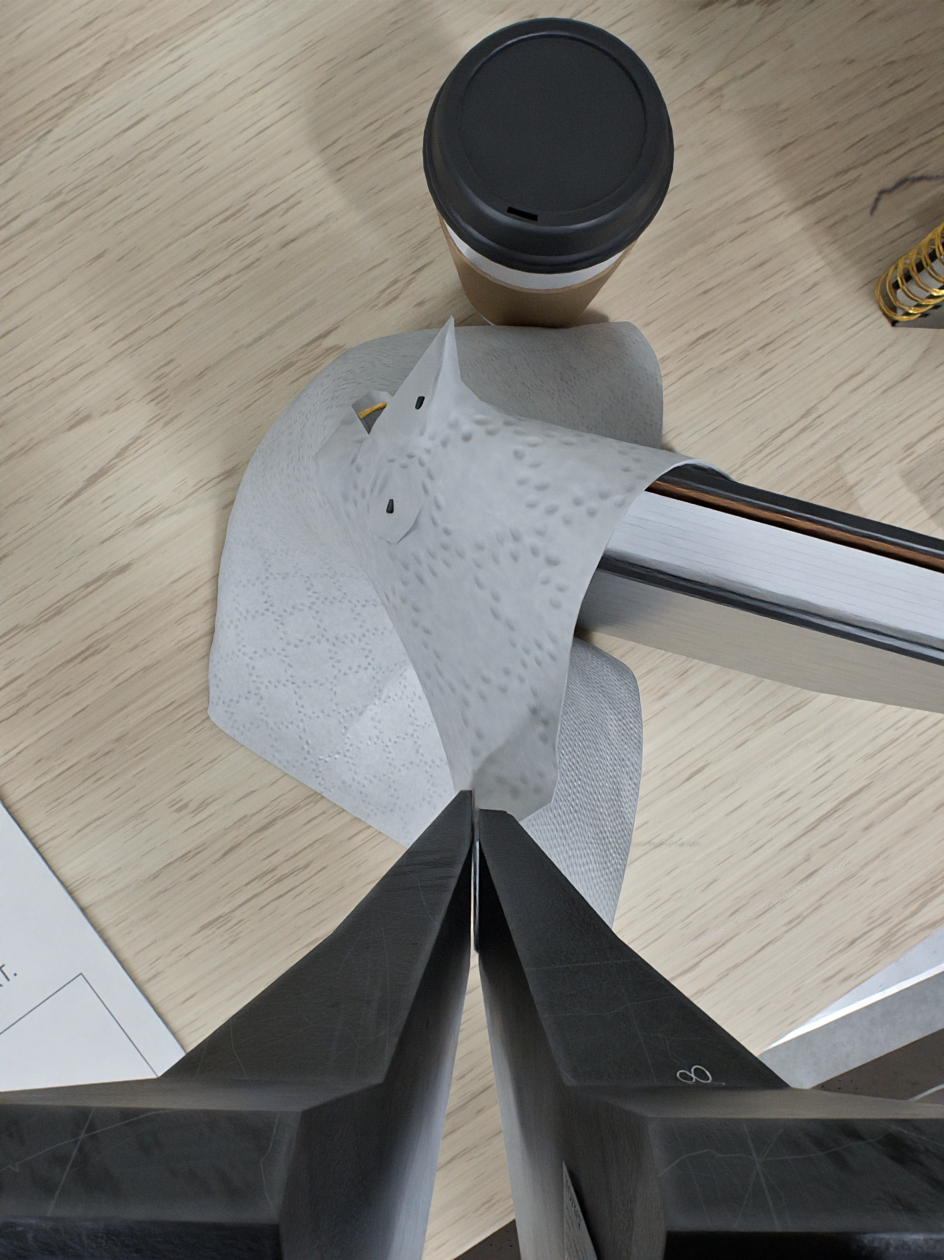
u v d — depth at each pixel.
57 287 0.342
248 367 0.341
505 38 0.234
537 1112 0.079
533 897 0.094
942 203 0.341
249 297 0.341
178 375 0.341
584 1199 0.063
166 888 0.336
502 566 0.117
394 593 0.128
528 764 0.117
